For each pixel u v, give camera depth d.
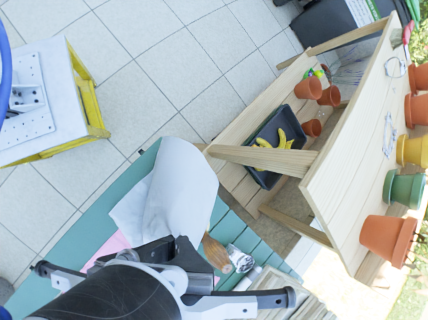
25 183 0.685
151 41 0.907
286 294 0.081
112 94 0.852
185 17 0.972
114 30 0.815
